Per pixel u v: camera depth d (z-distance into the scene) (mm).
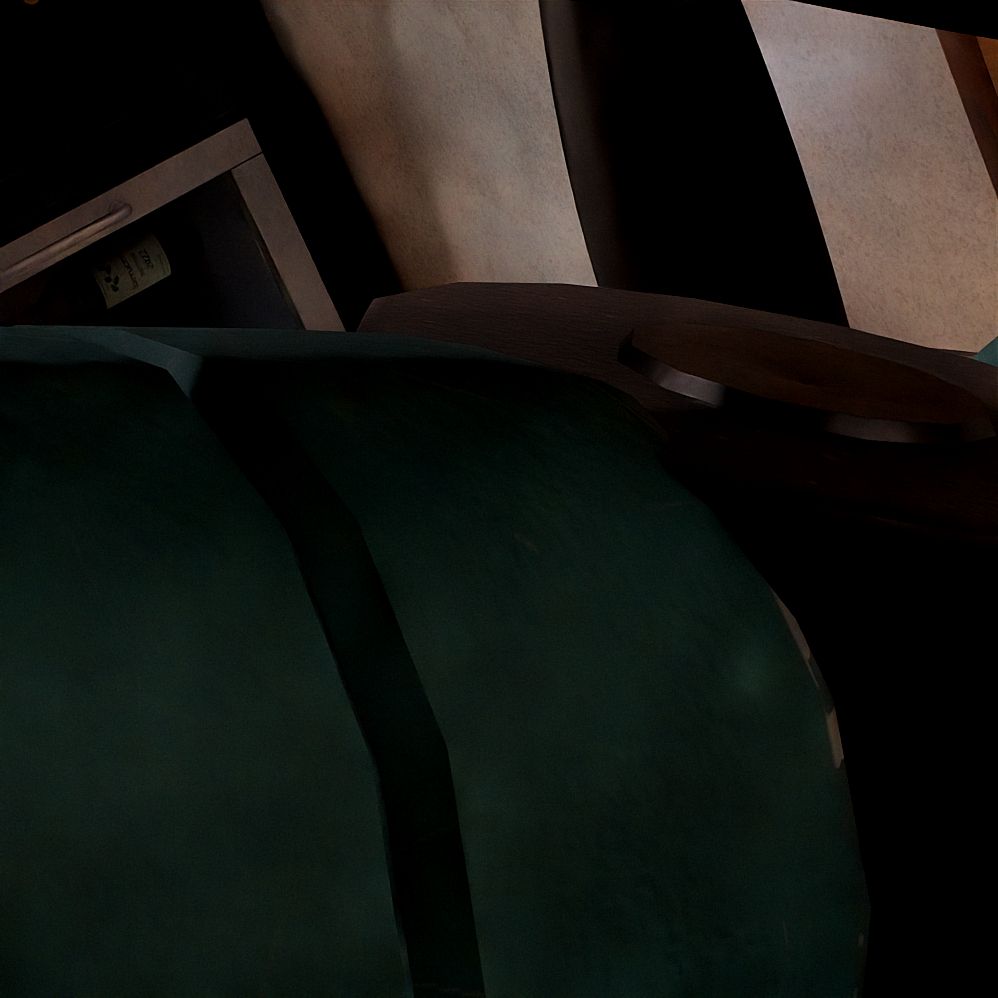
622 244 291
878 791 50
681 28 277
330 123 2645
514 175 2311
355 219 2679
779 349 63
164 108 2521
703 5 278
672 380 57
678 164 282
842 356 64
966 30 53
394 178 2573
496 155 2321
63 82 2456
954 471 54
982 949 52
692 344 61
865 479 51
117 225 2511
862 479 51
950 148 1677
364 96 2521
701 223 286
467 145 2366
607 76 280
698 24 278
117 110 2490
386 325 58
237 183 2576
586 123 286
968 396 61
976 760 50
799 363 62
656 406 55
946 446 56
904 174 1743
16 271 2412
